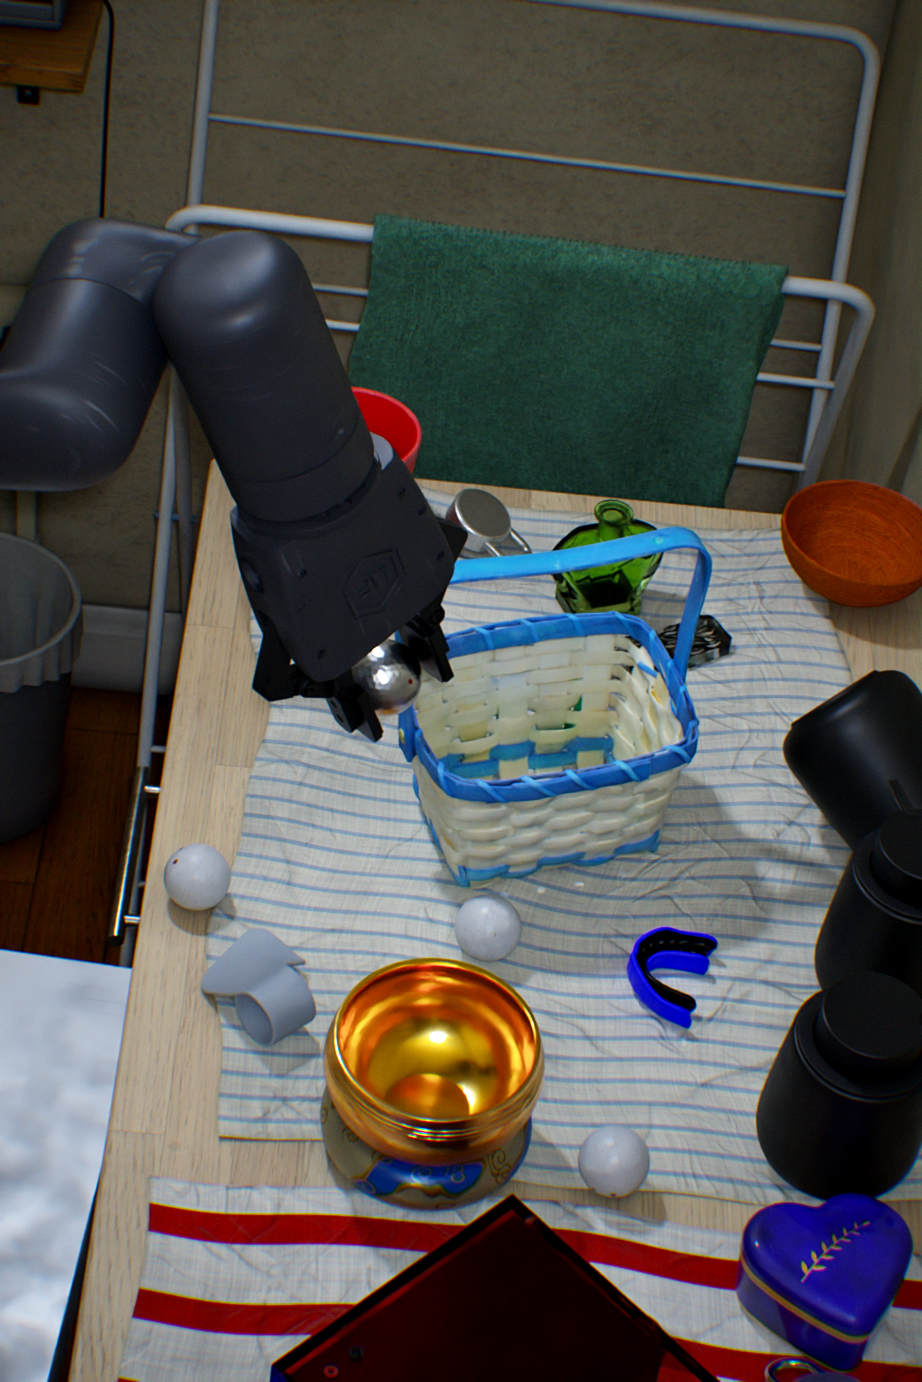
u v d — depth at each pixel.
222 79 2.826
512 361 2.374
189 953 1.909
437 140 2.663
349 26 2.785
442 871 1.985
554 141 2.861
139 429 1.416
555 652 2.024
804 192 2.670
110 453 1.400
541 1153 1.817
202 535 2.216
